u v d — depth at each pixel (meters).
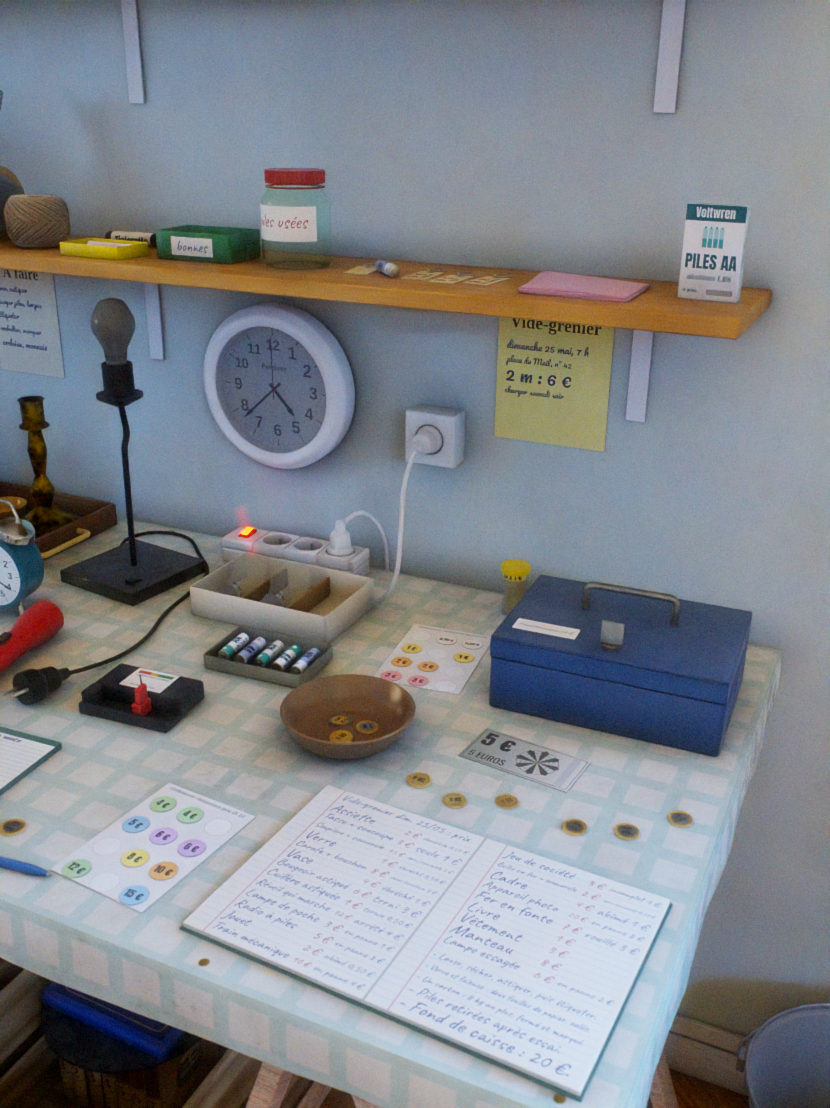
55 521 1.630
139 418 1.666
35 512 1.634
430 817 1.009
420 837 0.971
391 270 1.247
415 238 1.373
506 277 1.266
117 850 0.957
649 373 1.303
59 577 1.500
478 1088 0.734
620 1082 0.739
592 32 1.201
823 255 1.180
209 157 1.458
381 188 1.369
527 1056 0.750
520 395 1.385
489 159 1.299
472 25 1.253
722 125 1.178
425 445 1.391
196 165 1.471
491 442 1.427
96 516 1.637
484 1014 0.784
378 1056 0.763
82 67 1.493
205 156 1.460
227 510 1.656
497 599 1.453
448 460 1.418
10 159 1.600
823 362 1.218
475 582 1.512
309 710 1.158
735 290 1.117
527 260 1.322
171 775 1.066
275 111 1.394
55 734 1.132
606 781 1.067
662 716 1.114
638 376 1.308
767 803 1.439
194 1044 1.445
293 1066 0.805
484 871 0.929
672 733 1.116
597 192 1.258
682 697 1.098
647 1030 0.781
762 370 1.249
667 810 1.024
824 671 1.343
